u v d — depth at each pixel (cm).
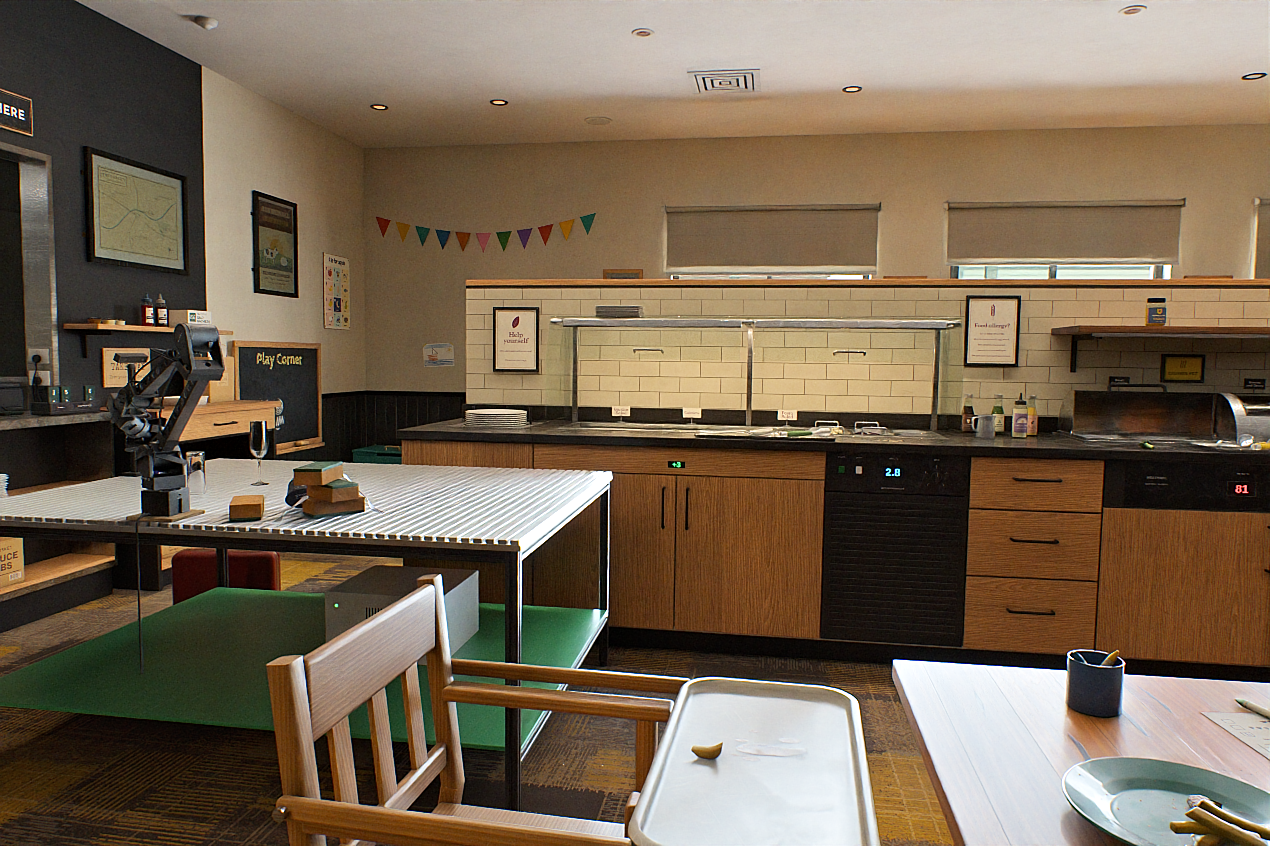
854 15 442.5
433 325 743.3
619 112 624.7
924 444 327.0
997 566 327.3
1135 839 82.2
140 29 471.9
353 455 717.3
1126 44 476.1
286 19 456.5
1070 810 91.1
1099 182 648.0
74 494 266.6
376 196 743.3
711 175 695.2
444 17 452.0
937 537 330.4
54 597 394.0
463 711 238.3
